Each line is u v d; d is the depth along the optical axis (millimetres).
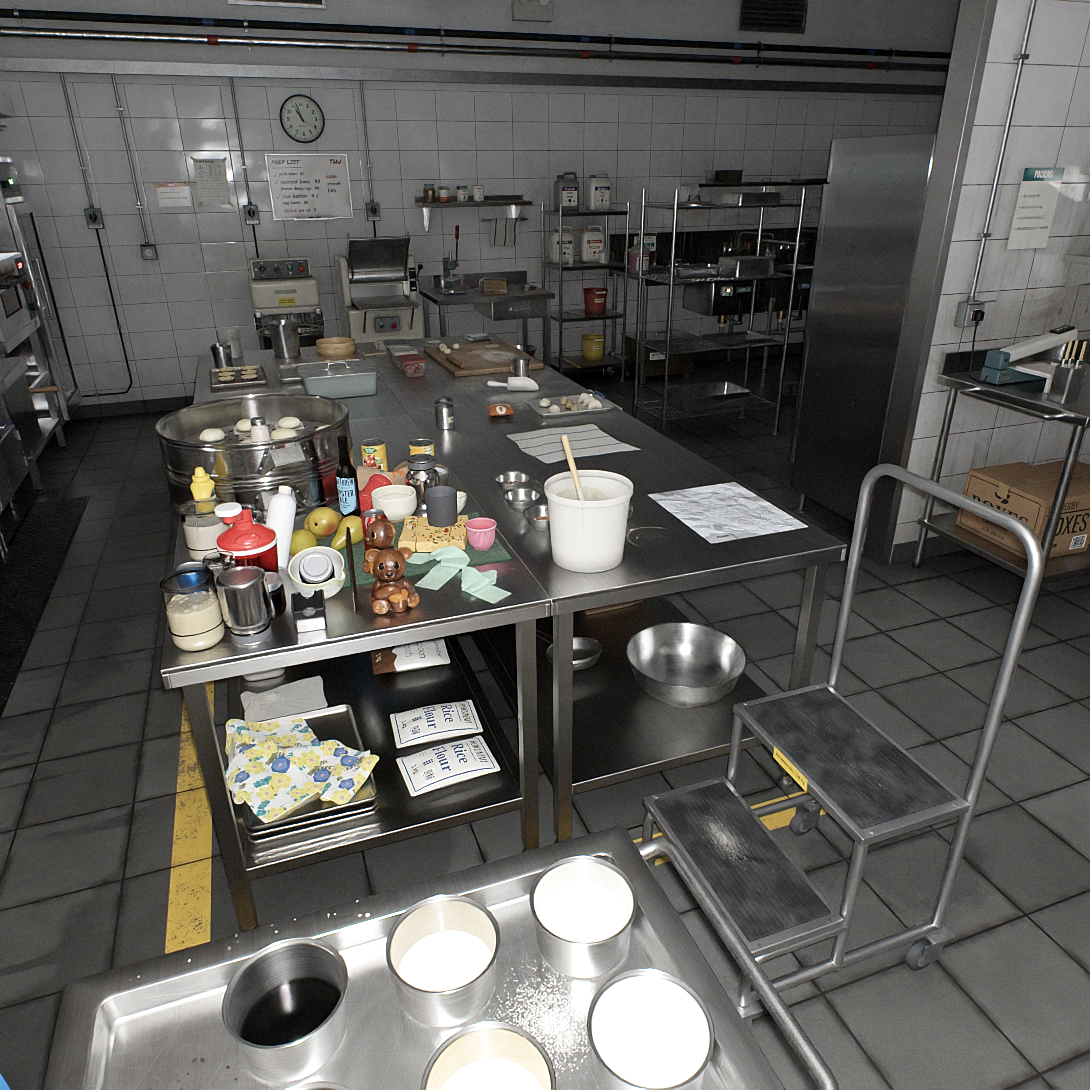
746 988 1625
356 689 2484
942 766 2472
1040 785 2393
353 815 1968
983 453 3657
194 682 1583
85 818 2300
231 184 5771
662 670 2525
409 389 3519
